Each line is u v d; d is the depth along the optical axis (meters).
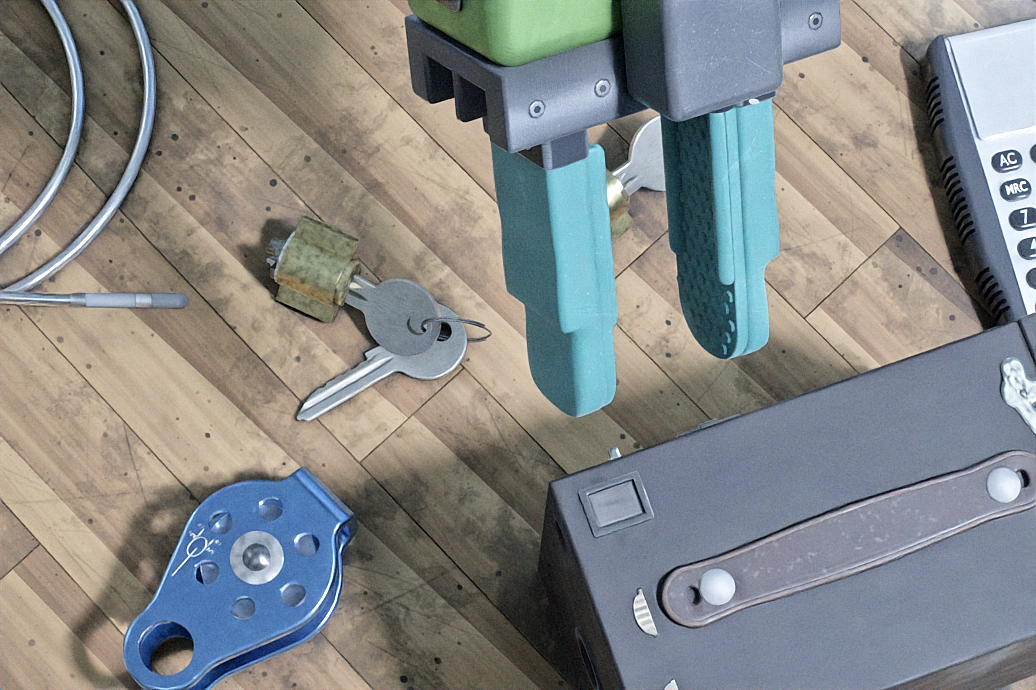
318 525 0.796
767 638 0.709
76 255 0.849
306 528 0.795
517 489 0.834
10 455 0.834
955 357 0.731
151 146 0.862
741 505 0.719
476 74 0.628
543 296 0.669
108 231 0.854
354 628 0.821
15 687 0.814
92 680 0.815
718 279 0.690
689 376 0.845
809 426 0.725
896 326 0.851
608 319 0.672
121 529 0.828
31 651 0.817
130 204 0.857
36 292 0.848
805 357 0.847
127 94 0.867
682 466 0.721
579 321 0.667
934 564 0.715
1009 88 0.857
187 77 0.869
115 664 0.816
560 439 0.838
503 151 0.663
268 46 0.872
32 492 0.830
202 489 0.832
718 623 0.710
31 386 0.840
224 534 0.795
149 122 0.860
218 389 0.841
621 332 0.848
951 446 0.724
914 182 0.864
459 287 0.851
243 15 0.875
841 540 0.713
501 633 0.821
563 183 0.648
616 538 0.716
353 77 0.870
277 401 0.840
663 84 0.617
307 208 0.857
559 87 0.626
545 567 0.800
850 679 0.706
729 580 0.709
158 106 0.866
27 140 0.862
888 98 0.872
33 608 0.821
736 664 0.707
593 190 0.655
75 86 0.863
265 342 0.845
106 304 0.837
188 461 0.834
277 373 0.842
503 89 0.618
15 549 0.825
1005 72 0.858
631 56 0.627
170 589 0.790
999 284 0.839
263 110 0.866
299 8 0.876
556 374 0.684
